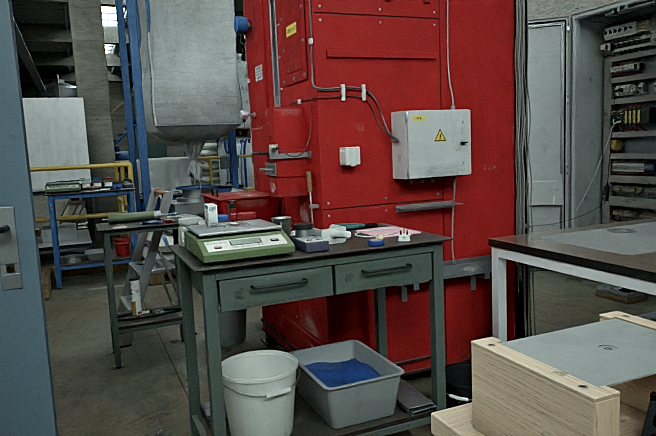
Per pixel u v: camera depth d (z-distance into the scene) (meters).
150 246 3.682
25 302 1.426
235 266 1.793
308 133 2.625
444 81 2.741
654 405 0.697
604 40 5.118
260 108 3.256
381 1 2.573
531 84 5.073
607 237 2.621
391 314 2.747
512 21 2.862
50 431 1.475
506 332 2.765
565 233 2.777
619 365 0.638
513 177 2.957
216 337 1.821
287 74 2.781
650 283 1.976
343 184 2.584
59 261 5.670
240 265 1.799
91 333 3.983
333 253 1.923
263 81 3.162
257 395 1.914
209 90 6.328
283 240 1.910
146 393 2.946
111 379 3.152
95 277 5.807
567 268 2.313
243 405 1.943
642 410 0.764
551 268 2.394
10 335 1.423
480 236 2.911
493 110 2.869
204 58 6.391
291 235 2.278
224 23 6.435
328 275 1.955
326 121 2.523
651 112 4.696
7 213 1.391
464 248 2.879
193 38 6.369
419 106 2.701
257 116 3.323
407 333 2.793
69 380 3.166
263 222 2.077
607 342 0.709
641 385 0.762
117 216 3.438
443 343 2.170
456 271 2.736
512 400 0.666
